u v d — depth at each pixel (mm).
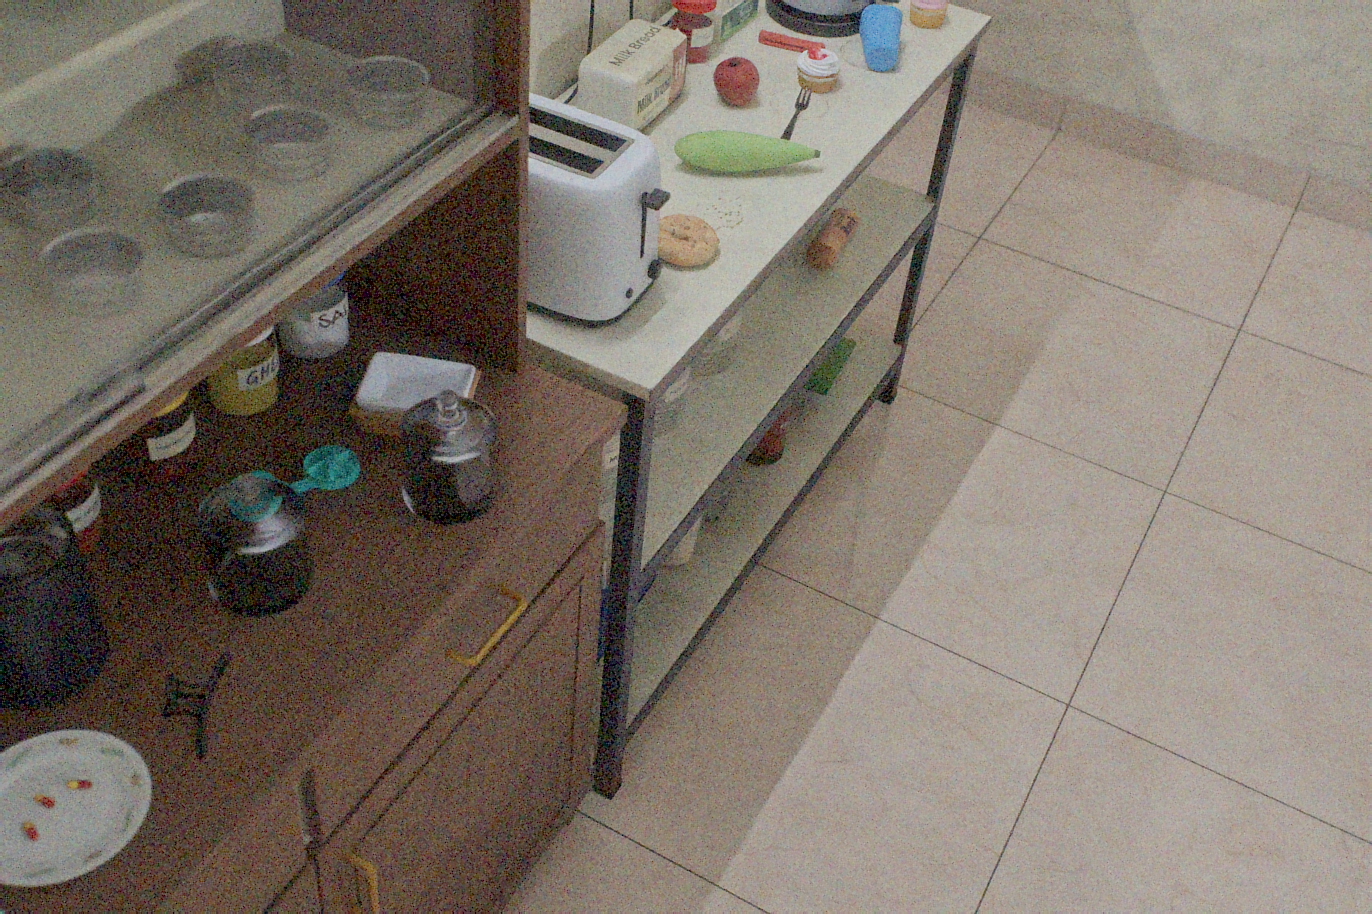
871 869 2253
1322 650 2658
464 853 1839
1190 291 3430
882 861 2265
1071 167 3784
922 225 2697
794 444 2738
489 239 1632
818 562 2707
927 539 2774
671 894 2194
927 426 3008
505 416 1678
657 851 2244
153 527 1511
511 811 1936
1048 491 2898
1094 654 2604
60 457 1106
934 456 2944
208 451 1597
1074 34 3751
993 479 2910
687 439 2211
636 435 1807
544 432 1664
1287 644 2661
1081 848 2314
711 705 2451
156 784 1296
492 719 1748
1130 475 2952
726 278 1913
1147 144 3811
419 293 1738
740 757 2381
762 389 2309
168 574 1468
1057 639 2622
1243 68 3602
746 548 2535
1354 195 3638
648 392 1746
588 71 2089
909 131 3849
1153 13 3630
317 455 1594
